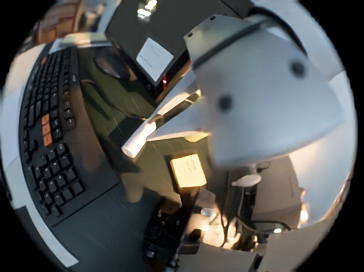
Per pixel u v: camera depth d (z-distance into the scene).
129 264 0.057
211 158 0.285
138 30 0.148
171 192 0.174
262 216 0.225
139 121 0.204
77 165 0.087
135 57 0.185
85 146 0.102
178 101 0.113
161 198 0.158
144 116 0.217
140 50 0.170
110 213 0.100
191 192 0.109
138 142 0.157
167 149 0.214
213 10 0.069
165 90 0.184
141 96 0.237
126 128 0.180
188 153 0.243
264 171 0.437
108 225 0.087
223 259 0.057
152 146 0.197
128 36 0.168
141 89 0.248
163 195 0.163
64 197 0.057
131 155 0.152
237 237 0.181
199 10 0.078
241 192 0.308
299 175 0.398
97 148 0.112
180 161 0.207
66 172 0.070
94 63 0.186
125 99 0.206
